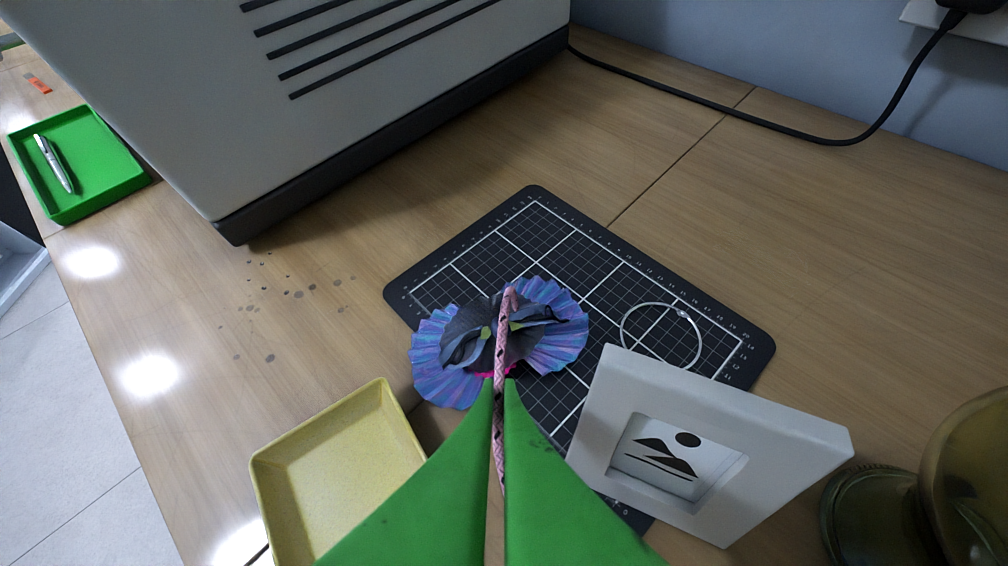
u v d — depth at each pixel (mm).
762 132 397
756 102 427
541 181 369
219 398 262
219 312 301
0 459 1084
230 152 278
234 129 272
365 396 242
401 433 232
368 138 354
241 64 254
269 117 283
